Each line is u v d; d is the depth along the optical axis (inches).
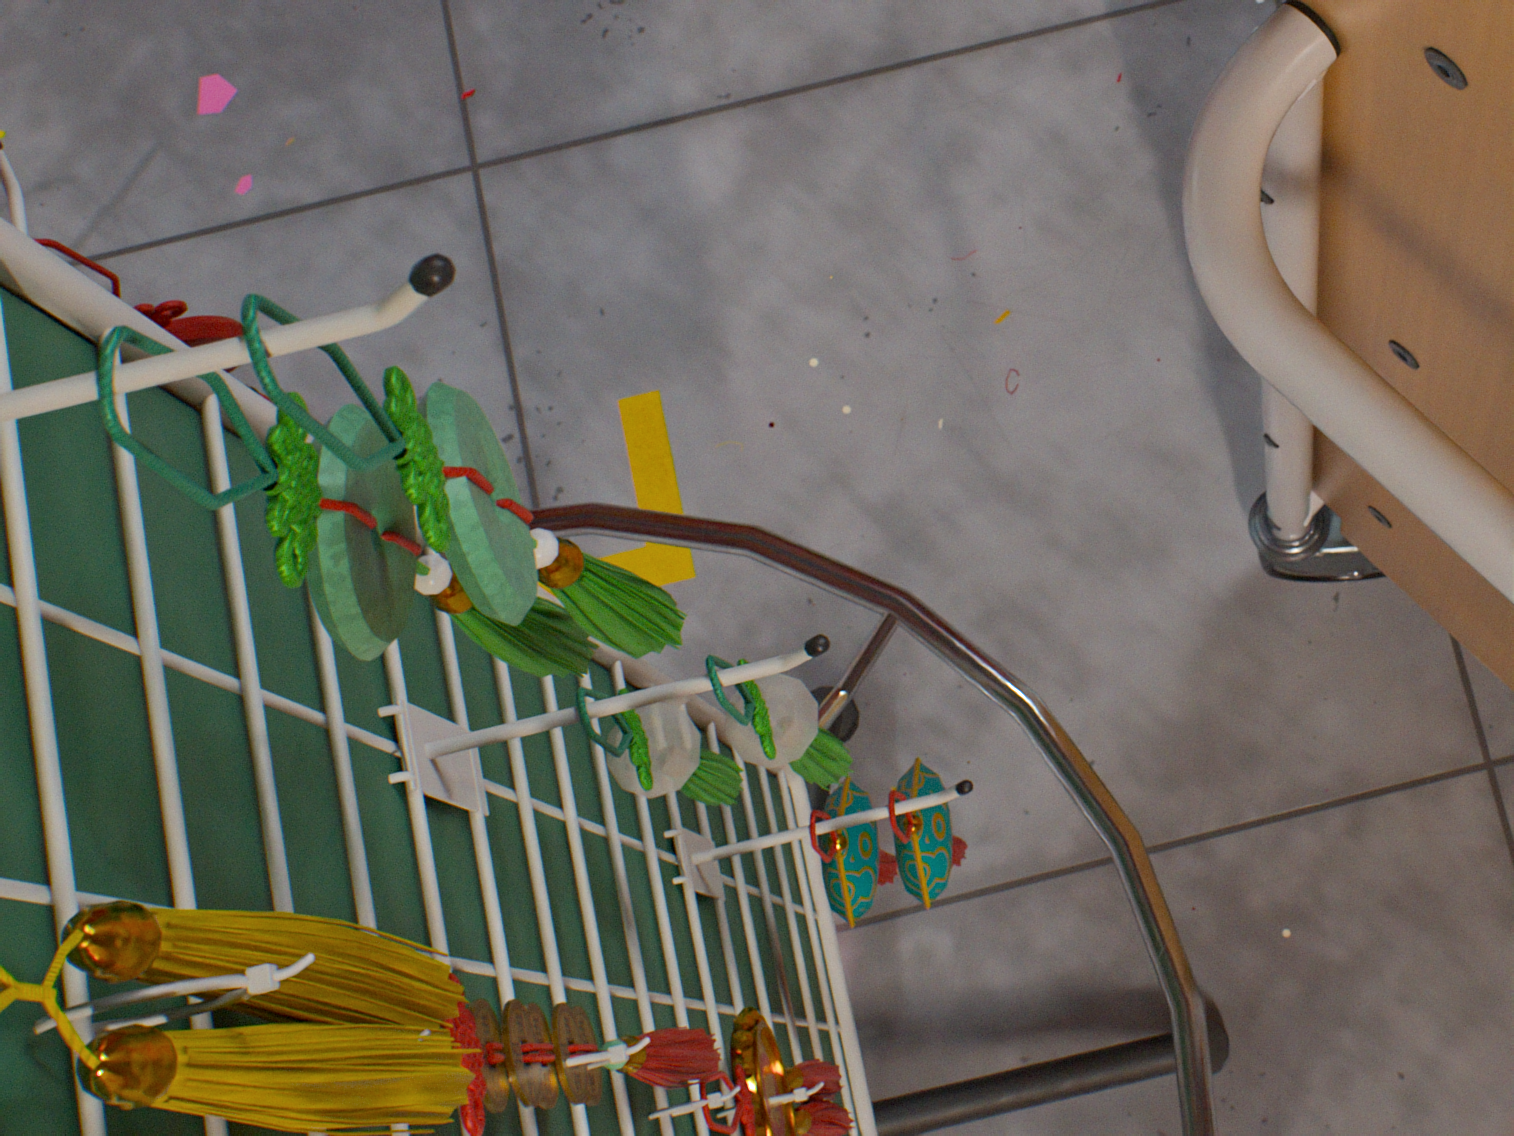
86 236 77.89
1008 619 74.01
